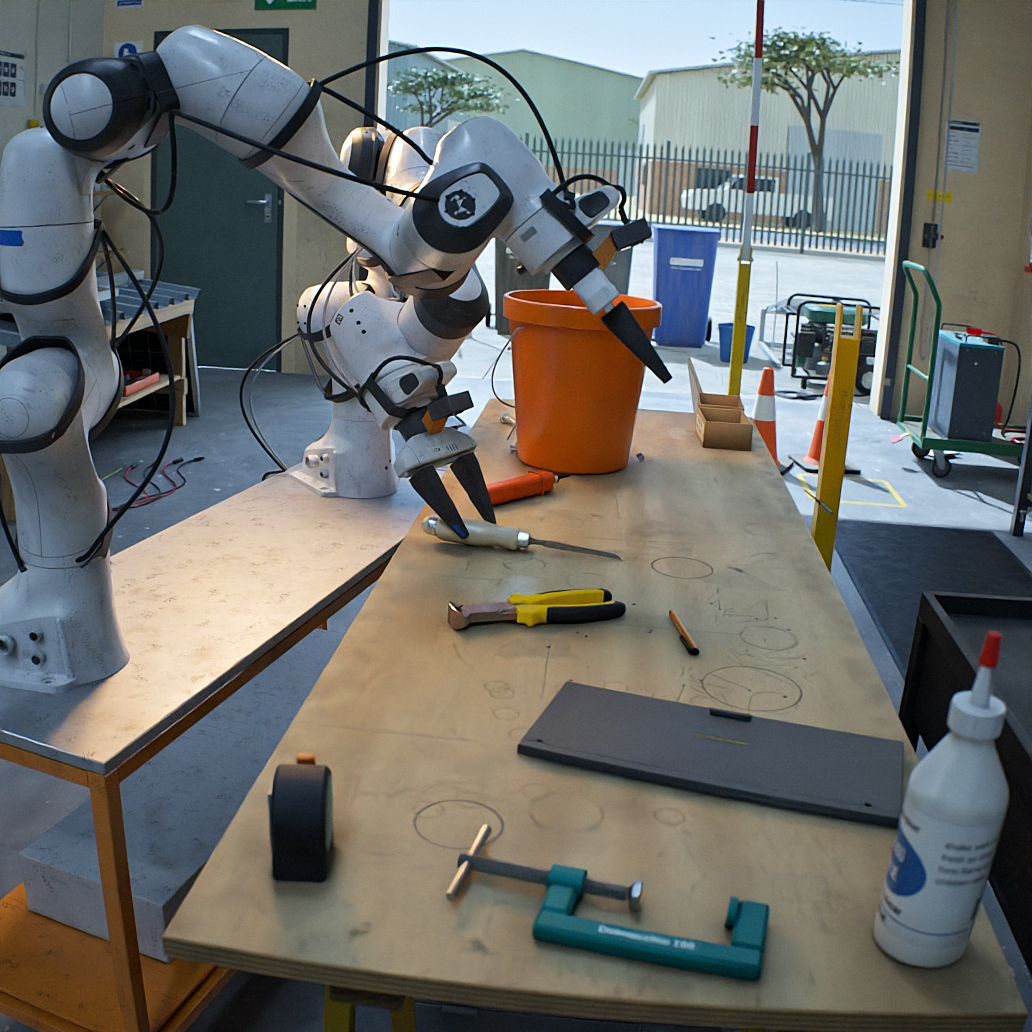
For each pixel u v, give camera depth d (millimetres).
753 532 1550
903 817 659
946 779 630
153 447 4825
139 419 5333
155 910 1345
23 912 1434
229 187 6409
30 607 1232
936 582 3560
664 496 1708
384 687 1040
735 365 4505
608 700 1014
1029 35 5574
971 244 5930
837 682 1081
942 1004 619
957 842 625
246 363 6675
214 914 694
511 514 1585
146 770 1659
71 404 1141
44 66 5624
